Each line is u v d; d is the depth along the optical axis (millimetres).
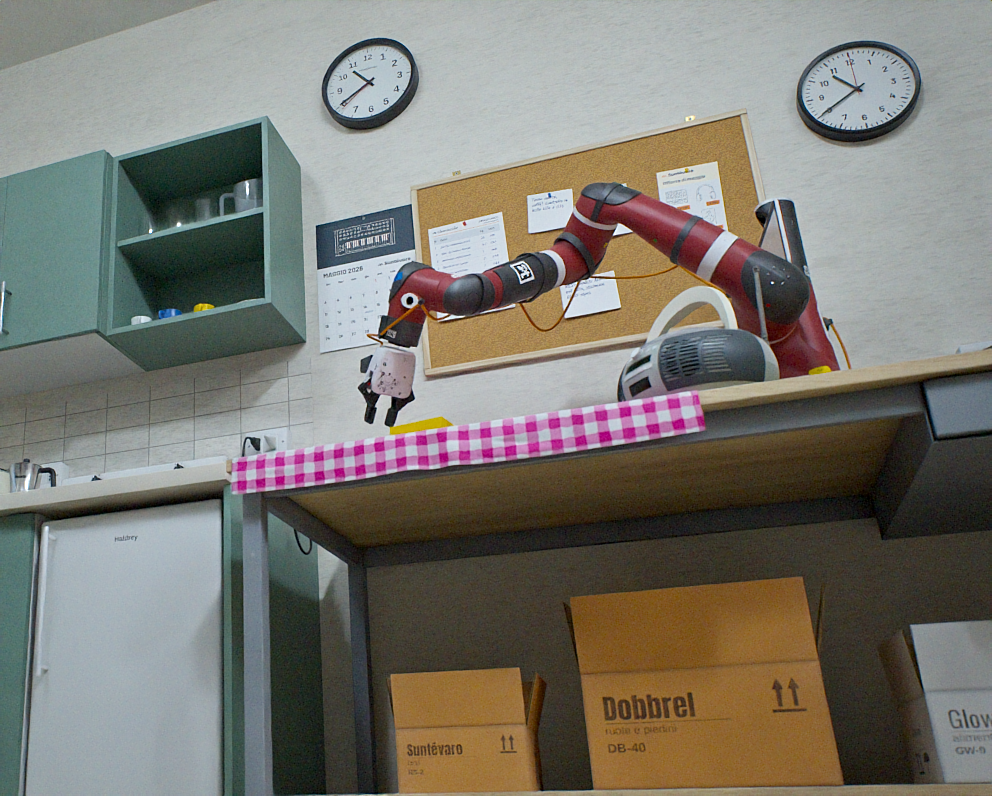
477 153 3093
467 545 2654
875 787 1614
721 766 1850
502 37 3190
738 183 2742
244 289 3238
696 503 2402
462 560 2717
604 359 2742
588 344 2753
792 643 1861
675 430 1828
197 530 2403
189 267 3290
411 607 2730
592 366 2749
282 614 2565
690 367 1918
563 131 3005
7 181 3358
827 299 2572
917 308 2485
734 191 2739
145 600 2397
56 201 3242
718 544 2489
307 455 2096
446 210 3058
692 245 2233
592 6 3101
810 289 2340
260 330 3033
